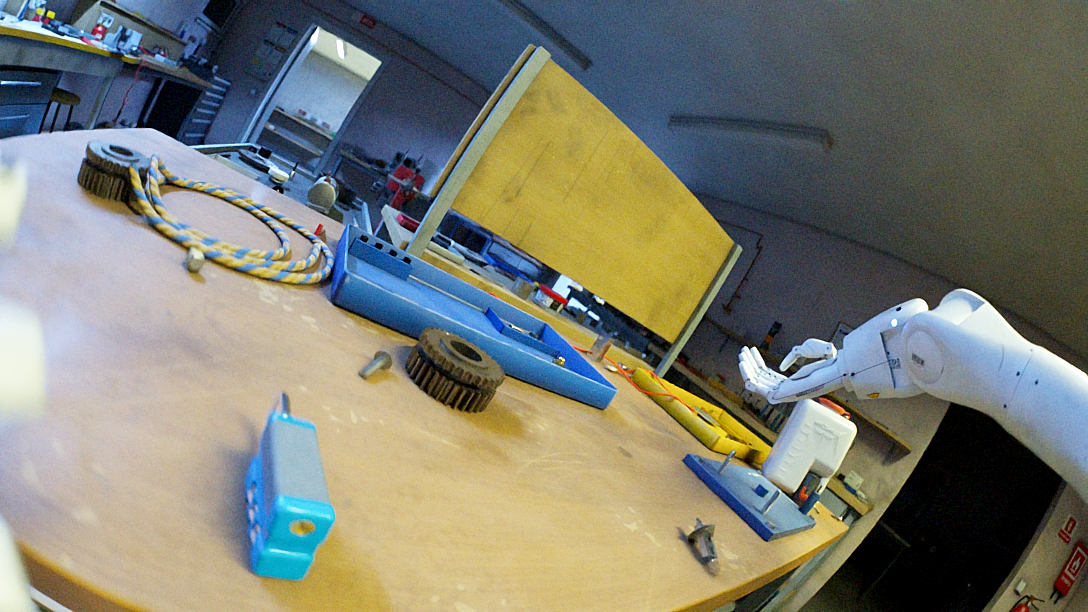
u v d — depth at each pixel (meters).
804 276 2.605
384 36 3.668
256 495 0.094
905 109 1.023
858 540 1.611
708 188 3.474
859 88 1.151
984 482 3.051
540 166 0.824
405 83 4.013
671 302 1.146
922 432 1.556
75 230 0.123
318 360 0.212
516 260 4.938
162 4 1.455
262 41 3.080
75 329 0.089
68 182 0.140
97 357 0.092
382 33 3.643
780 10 1.088
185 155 0.371
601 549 0.198
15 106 0.356
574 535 0.199
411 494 0.162
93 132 0.219
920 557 3.475
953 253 1.437
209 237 0.230
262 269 0.248
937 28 0.576
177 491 0.084
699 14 1.430
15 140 0.094
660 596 0.178
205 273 0.203
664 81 2.222
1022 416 0.137
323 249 0.387
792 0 0.994
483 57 3.434
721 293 3.170
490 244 4.724
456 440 0.228
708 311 3.210
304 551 0.086
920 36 0.669
